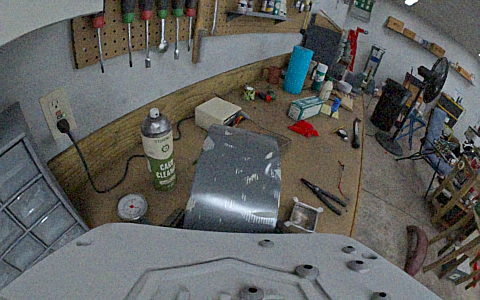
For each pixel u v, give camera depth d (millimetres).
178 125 694
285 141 736
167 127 380
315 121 901
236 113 705
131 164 531
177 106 679
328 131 855
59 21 109
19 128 155
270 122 819
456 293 856
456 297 818
